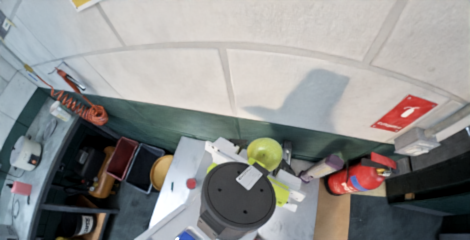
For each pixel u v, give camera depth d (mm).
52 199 899
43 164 630
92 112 617
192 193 569
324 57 197
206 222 87
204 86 329
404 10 100
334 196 617
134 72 333
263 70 250
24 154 530
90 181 1069
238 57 238
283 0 144
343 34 157
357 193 1207
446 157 773
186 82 329
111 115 766
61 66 375
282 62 225
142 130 851
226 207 98
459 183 470
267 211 103
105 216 1101
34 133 752
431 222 875
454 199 486
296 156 597
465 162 437
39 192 534
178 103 428
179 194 573
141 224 1219
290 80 254
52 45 273
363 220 1077
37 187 548
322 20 151
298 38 183
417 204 807
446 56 107
